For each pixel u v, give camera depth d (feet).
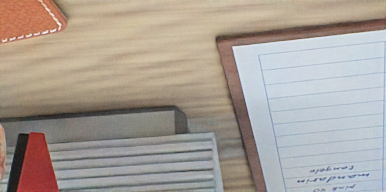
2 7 1.389
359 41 1.509
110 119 1.676
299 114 1.714
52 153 1.602
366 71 1.591
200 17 1.459
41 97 1.656
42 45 1.512
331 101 1.677
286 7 1.444
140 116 1.673
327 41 1.506
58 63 1.561
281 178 1.952
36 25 1.433
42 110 1.696
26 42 1.503
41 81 1.609
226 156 1.880
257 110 1.696
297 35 1.491
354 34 1.491
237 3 1.431
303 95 1.654
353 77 1.607
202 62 1.574
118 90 1.644
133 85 1.631
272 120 1.731
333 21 1.482
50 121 1.684
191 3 1.426
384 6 1.451
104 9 1.432
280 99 1.664
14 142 1.671
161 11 1.442
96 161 1.592
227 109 1.717
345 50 1.531
